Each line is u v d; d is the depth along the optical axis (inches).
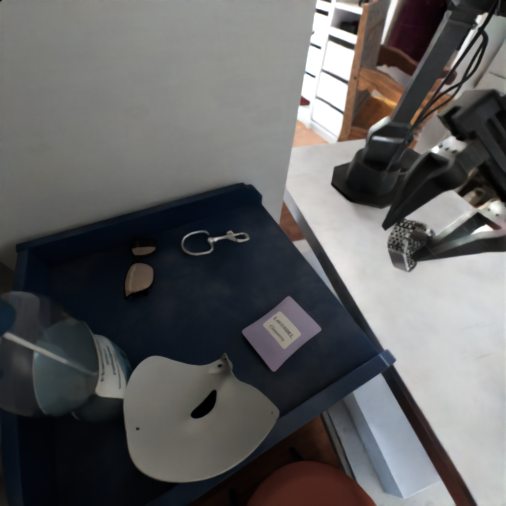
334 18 68.51
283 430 10.55
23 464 9.50
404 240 9.05
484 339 17.99
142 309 15.87
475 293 20.36
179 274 17.59
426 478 25.55
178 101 14.77
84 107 12.93
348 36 65.83
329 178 29.26
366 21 36.91
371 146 24.78
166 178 18.09
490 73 52.83
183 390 12.84
